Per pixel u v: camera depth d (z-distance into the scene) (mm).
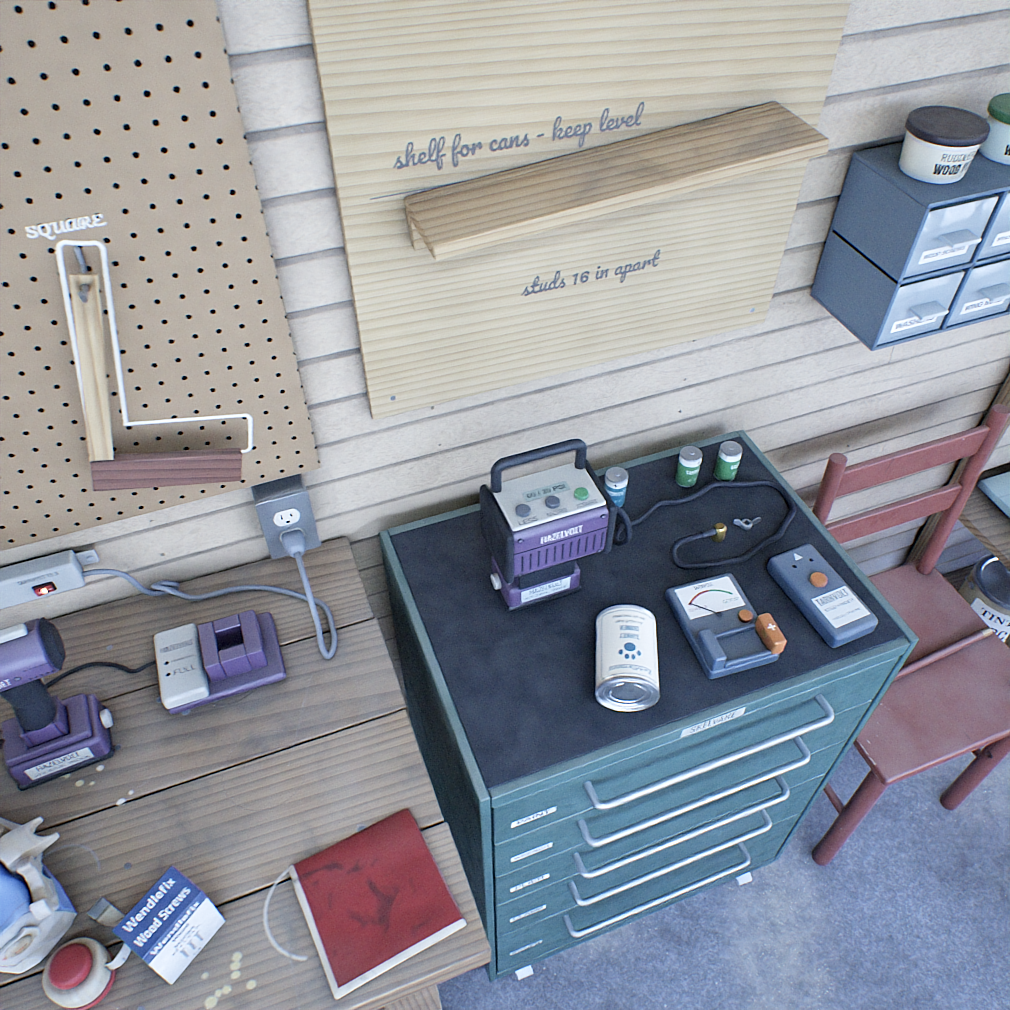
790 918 1762
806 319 1324
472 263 1012
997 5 1047
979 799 1930
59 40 704
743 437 1394
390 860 955
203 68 756
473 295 1044
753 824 1473
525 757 1021
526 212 881
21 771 991
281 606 1195
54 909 871
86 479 1016
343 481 1218
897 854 1849
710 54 934
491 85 871
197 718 1080
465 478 1297
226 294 915
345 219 915
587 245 1054
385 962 884
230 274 901
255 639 1094
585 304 1119
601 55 890
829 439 1591
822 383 1465
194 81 761
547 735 1040
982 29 1070
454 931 908
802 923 1755
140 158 789
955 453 1534
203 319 926
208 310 920
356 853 958
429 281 1008
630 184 903
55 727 989
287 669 1128
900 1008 1652
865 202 1124
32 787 1018
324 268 971
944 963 1704
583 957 1714
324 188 900
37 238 806
